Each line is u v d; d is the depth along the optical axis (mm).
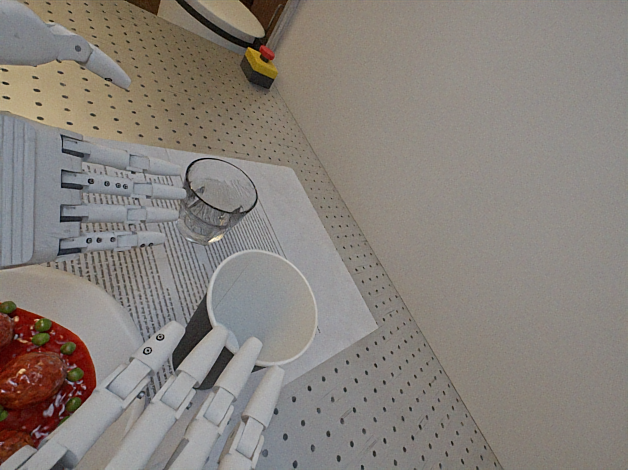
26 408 184
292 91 749
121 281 275
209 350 142
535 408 420
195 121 490
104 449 192
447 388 487
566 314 390
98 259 274
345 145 638
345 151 638
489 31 435
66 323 224
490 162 443
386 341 461
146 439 104
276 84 793
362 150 607
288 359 185
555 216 392
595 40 356
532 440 425
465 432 451
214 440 119
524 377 427
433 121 500
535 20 396
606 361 365
